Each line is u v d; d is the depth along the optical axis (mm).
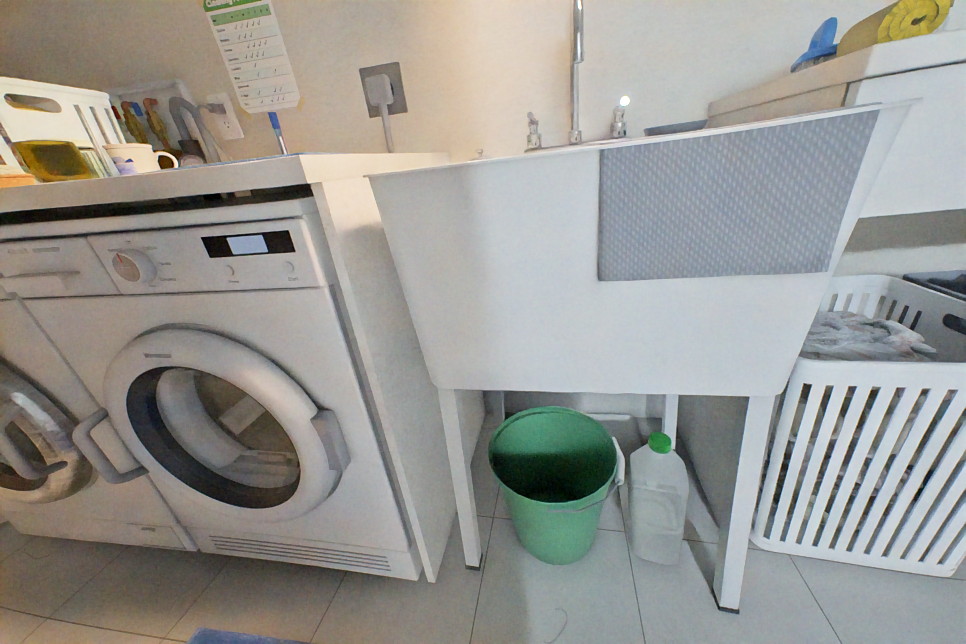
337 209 491
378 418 647
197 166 494
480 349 542
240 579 866
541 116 904
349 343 567
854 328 725
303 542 819
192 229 513
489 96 909
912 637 653
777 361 462
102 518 937
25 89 798
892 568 741
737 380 485
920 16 438
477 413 1202
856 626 672
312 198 494
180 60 1027
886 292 855
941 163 446
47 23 1061
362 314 544
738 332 454
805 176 359
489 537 881
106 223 539
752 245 394
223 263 526
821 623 679
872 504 762
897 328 695
